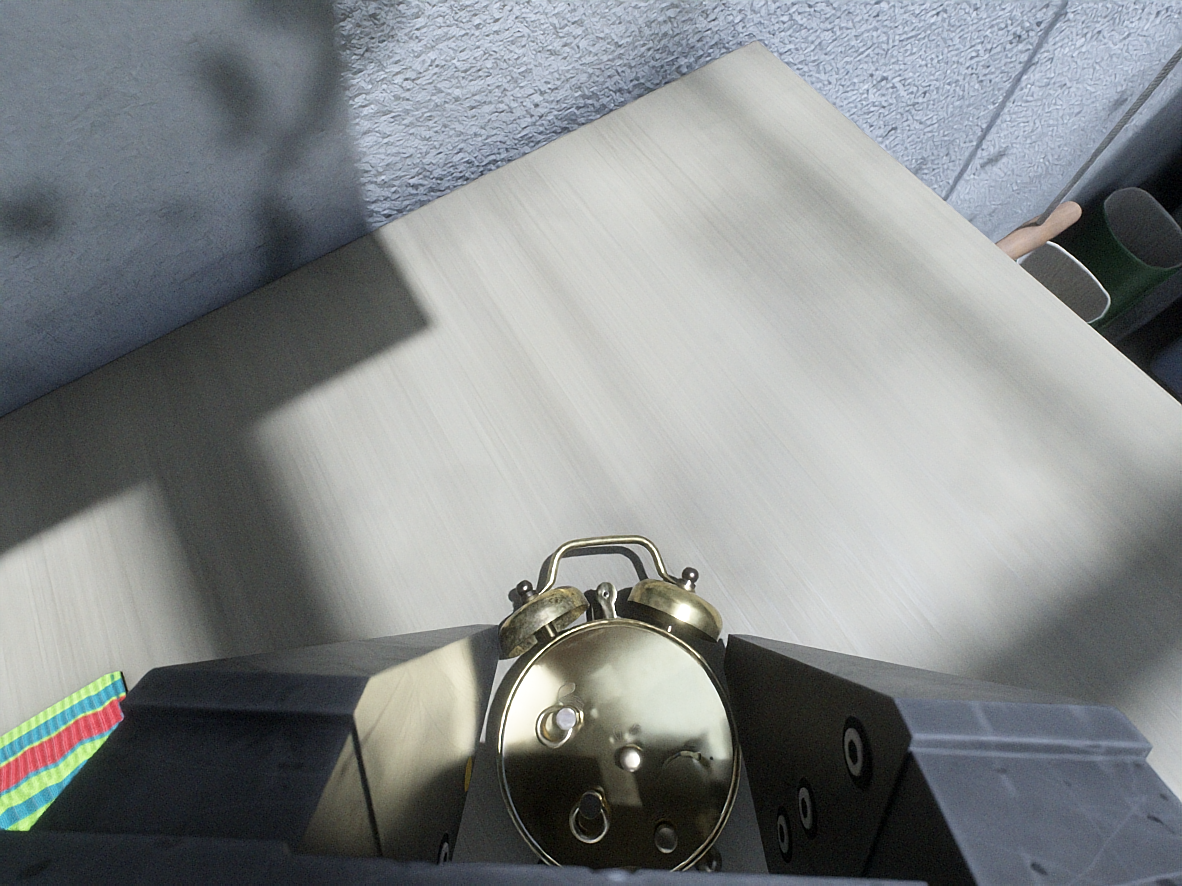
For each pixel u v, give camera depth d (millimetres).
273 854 50
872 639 165
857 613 167
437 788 101
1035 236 560
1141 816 59
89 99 164
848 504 179
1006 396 189
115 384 213
